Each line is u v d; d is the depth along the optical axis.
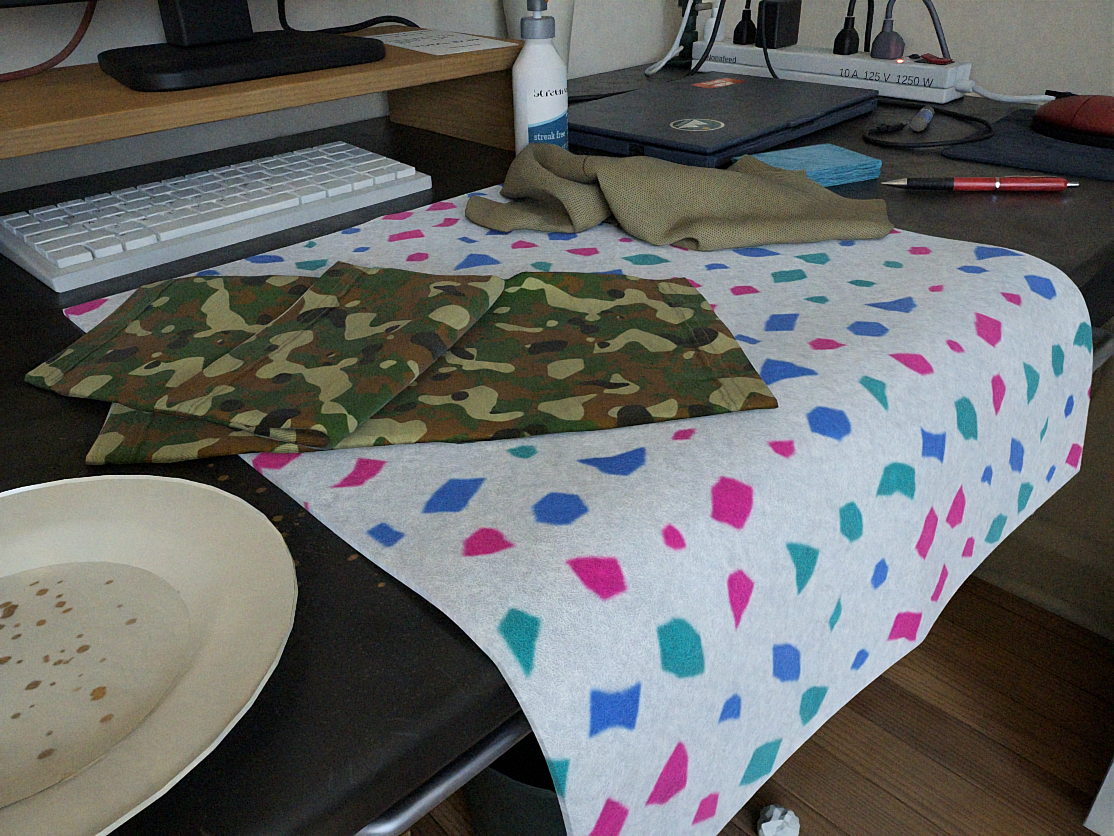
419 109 0.878
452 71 0.699
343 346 0.417
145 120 0.555
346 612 0.284
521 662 0.263
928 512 0.401
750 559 0.324
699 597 0.306
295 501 0.338
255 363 0.404
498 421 0.369
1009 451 0.462
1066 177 0.683
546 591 0.281
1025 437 0.474
